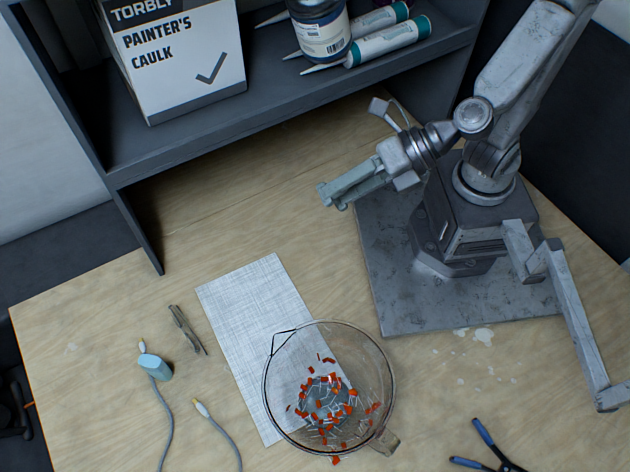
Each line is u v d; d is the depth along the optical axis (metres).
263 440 0.889
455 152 0.991
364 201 1.184
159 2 0.702
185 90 0.847
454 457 0.864
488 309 1.031
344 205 0.701
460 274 1.056
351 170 0.627
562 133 1.130
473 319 1.018
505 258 1.103
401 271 1.078
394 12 1.010
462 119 0.595
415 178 0.623
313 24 0.835
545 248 0.775
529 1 1.049
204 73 0.842
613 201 1.091
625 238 1.108
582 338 0.682
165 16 0.724
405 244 1.117
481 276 1.075
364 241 1.119
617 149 1.024
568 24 0.563
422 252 1.059
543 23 0.571
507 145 0.762
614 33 0.926
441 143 0.606
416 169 0.619
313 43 0.882
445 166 0.969
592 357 0.667
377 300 1.037
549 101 1.121
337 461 0.866
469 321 1.015
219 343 0.990
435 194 1.015
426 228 1.089
